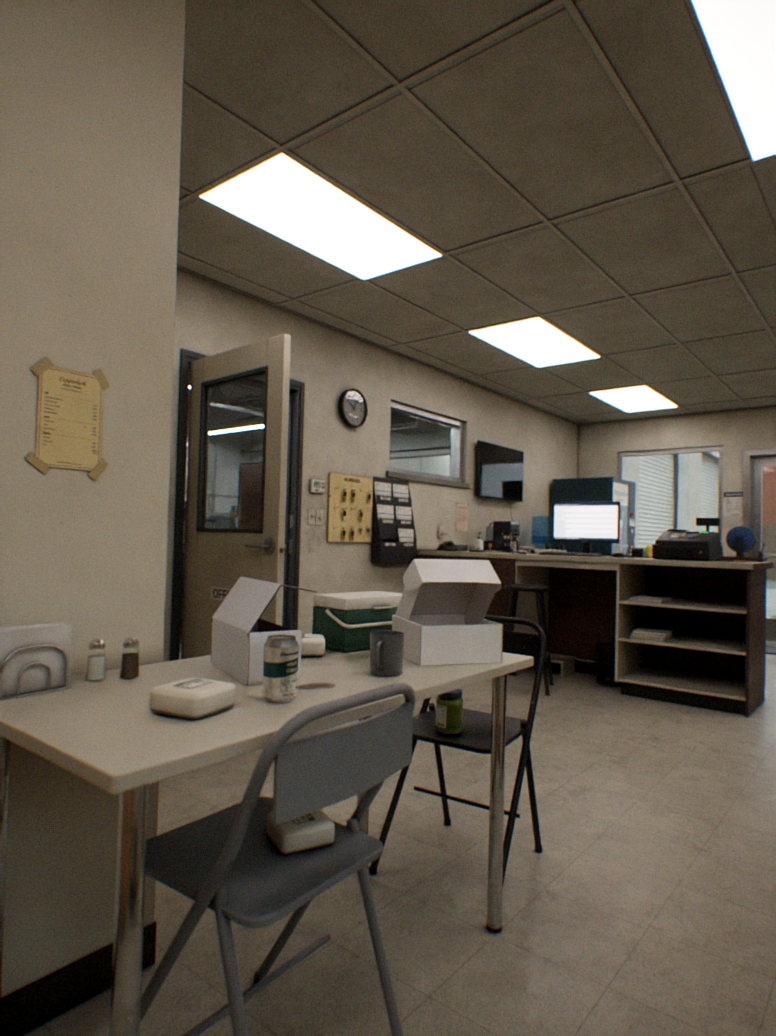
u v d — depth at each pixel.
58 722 1.062
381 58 2.135
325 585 4.857
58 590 1.400
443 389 6.084
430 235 3.372
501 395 6.958
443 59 2.126
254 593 1.471
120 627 1.511
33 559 1.359
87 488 1.449
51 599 1.389
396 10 1.939
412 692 1.235
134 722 1.073
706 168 2.710
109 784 0.841
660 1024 1.423
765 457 7.345
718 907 1.890
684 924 1.801
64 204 1.406
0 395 1.308
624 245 3.426
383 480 5.383
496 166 2.734
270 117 2.451
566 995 1.506
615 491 7.456
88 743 0.961
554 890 1.959
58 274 1.397
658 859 2.169
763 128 2.426
